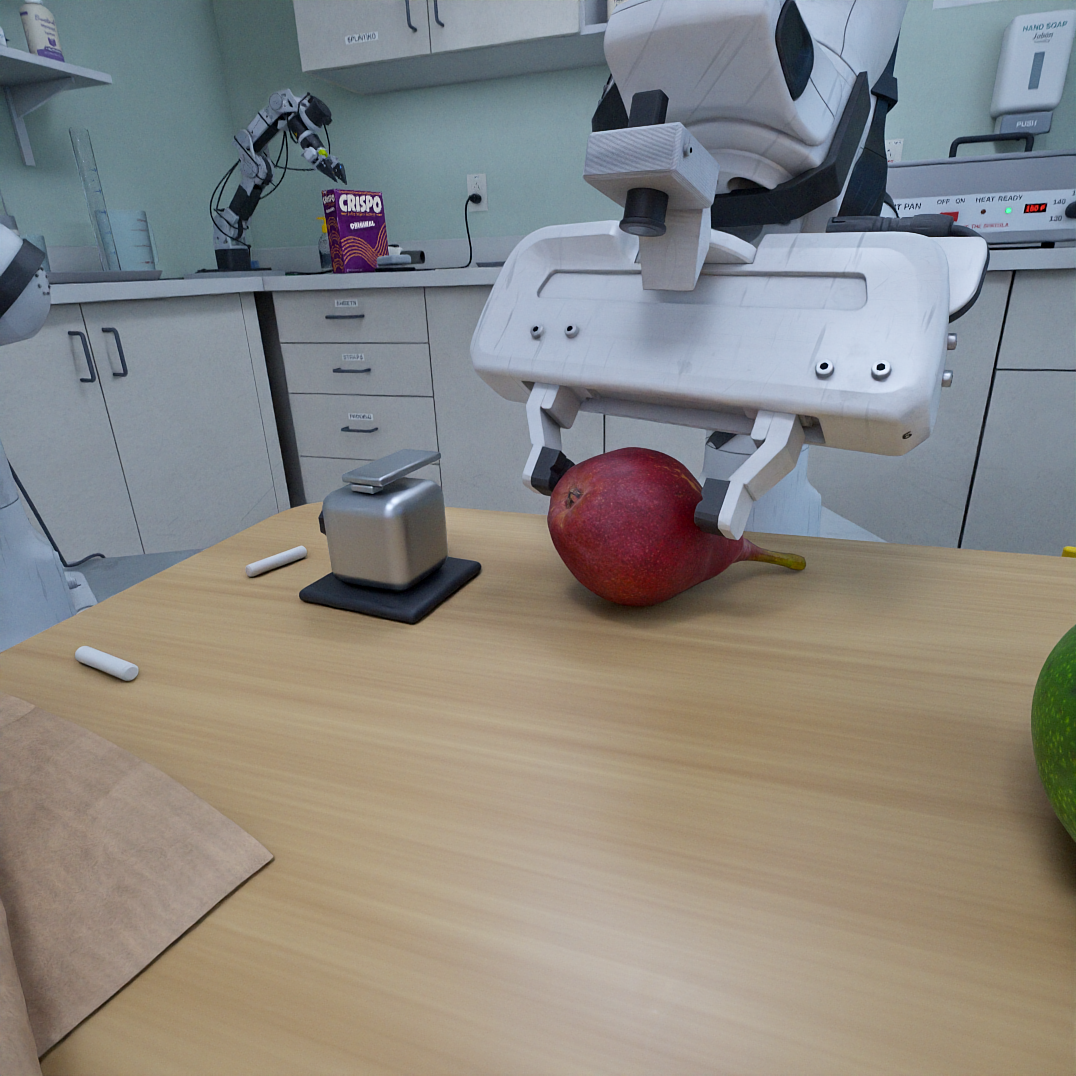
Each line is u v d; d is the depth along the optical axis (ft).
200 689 0.817
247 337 6.505
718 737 0.703
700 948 0.488
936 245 0.781
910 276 0.778
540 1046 0.430
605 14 6.407
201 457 6.090
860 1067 0.413
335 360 6.656
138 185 7.103
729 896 0.527
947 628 0.891
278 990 0.469
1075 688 0.490
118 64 6.783
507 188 7.482
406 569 0.971
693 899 0.525
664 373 0.894
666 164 0.729
